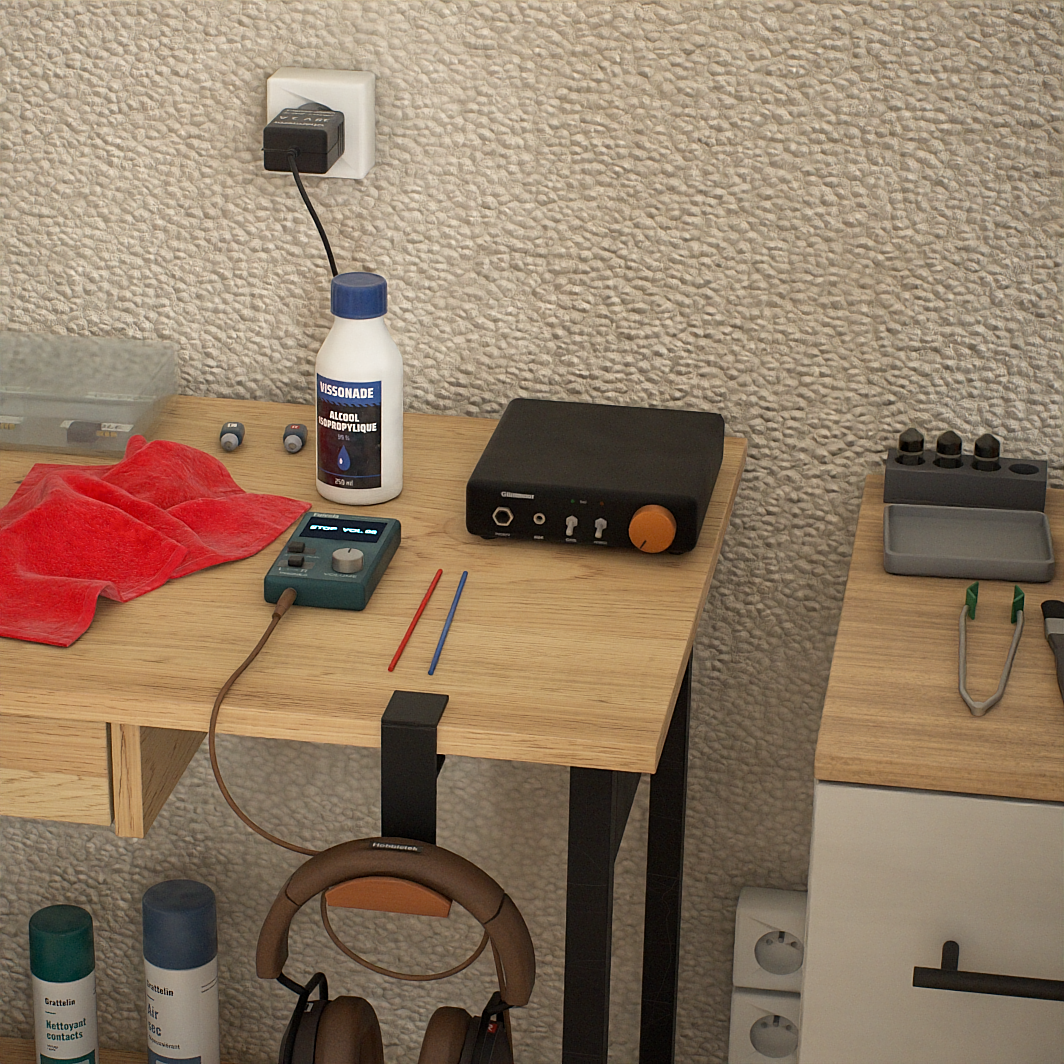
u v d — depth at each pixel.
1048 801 1.711
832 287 2.112
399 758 1.704
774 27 2.049
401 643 1.792
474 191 2.131
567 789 2.299
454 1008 1.736
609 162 2.106
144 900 2.246
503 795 2.310
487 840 2.328
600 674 1.764
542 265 2.143
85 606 1.812
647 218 2.116
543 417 2.039
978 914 1.740
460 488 2.034
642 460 1.967
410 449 2.100
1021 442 2.132
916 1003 1.769
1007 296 2.093
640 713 1.716
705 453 1.983
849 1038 1.786
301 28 2.107
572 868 1.768
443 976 1.743
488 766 2.303
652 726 1.701
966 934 1.746
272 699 1.724
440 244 2.150
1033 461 2.084
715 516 1.995
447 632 1.812
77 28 2.135
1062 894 1.726
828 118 2.067
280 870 2.370
